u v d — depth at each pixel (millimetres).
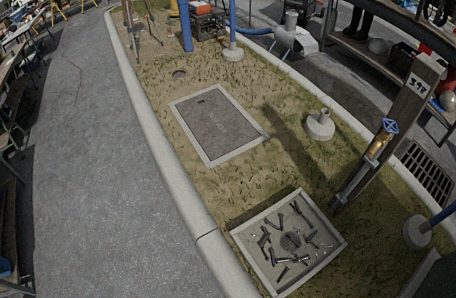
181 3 1720
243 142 1367
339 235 894
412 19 1210
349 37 2161
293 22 1987
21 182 1298
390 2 1447
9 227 957
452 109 1297
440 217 694
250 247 920
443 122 1312
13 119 1585
